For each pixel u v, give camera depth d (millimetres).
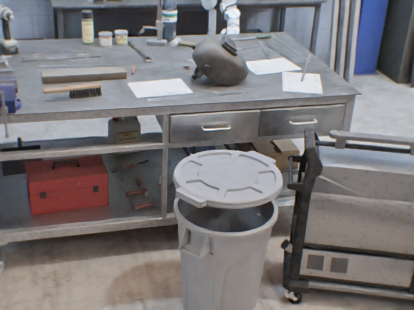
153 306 3253
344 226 3092
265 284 3446
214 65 3371
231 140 3400
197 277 3037
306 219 3091
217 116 3297
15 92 2983
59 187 3469
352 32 5469
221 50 3365
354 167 2983
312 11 6258
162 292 3351
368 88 6111
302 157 3267
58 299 3270
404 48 6074
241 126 3361
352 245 3136
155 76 3539
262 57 3907
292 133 3461
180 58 3824
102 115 3149
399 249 3112
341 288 3246
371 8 6136
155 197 3711
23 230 3363
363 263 3176
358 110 5626
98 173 3522
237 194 2835
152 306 3252
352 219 3068
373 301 3364
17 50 3736
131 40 4086
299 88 3473
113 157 4124
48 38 5740
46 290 3328
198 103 3229
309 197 3033
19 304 3226
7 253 3591
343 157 3068
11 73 3476
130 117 4160
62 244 3687
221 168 3013
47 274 3443
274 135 3438
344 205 3039
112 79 3461
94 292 3329
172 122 3248
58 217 3485
